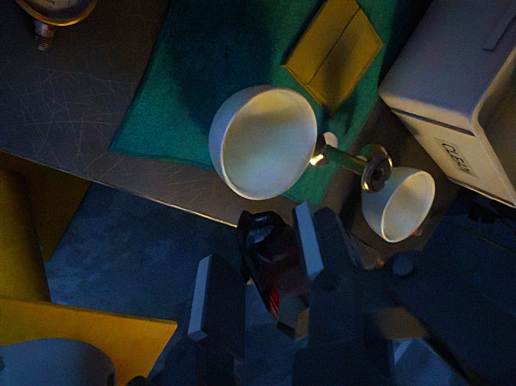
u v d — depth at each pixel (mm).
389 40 514
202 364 110
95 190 1309
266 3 399
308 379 76
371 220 577
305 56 444
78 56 329
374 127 574
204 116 416
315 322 92
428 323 75
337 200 601
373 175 454
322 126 515
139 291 1588
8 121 321
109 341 565
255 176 441
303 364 80
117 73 352
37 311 483
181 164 426
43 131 339
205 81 400
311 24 432
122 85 359
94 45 332
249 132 441
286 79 453
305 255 113
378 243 720
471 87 441
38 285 705
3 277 695
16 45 301
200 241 1649
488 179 602
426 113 499
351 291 92
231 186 380
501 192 624
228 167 426
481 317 69
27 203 1002
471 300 73
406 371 2560
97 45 333
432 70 485
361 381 77
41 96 327
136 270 1536
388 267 90
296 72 446
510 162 700
